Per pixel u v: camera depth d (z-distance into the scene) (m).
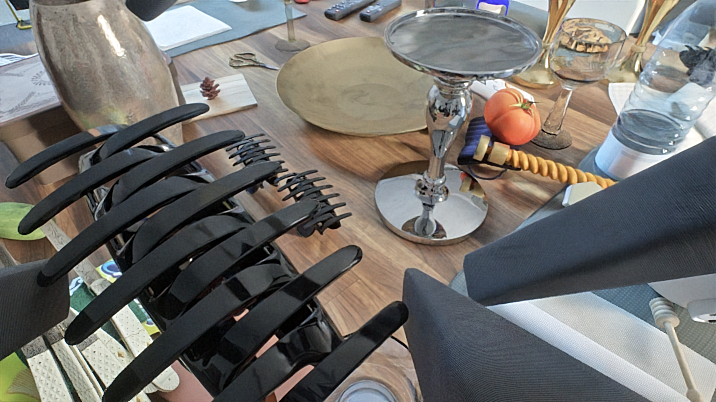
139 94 0.451
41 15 0.389
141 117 0.466
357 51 0.803
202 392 0.363
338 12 0.983
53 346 0.334
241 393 0.077
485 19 0.428
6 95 0.546
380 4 1.021
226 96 0.731
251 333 0.083
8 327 0.087
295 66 0.742
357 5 1.026
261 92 0.754
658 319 0.408
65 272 0.094
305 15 1.014
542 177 0.587
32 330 0.093
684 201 0.083
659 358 0.392
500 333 0.063
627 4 1.026
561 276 0.094
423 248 0.496
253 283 0.090
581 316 0.424
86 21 0.395
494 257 0.109
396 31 0.406
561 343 0.381
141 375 0.079
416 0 1.090
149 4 0.058
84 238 0.095
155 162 0.108
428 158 0.618
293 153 0.627
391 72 0.781
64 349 0.330
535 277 0.097
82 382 0.333
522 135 0.574
